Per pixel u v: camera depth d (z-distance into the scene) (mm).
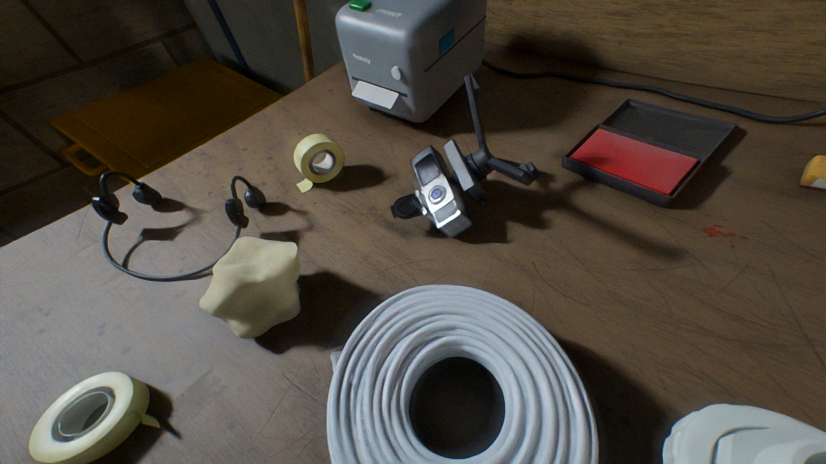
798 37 437
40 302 396
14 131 1200
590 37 542
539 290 348
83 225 457
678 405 285
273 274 313
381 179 463
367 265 384
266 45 1172
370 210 432
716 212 384
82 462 299
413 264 379
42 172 1276
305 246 408
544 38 580
